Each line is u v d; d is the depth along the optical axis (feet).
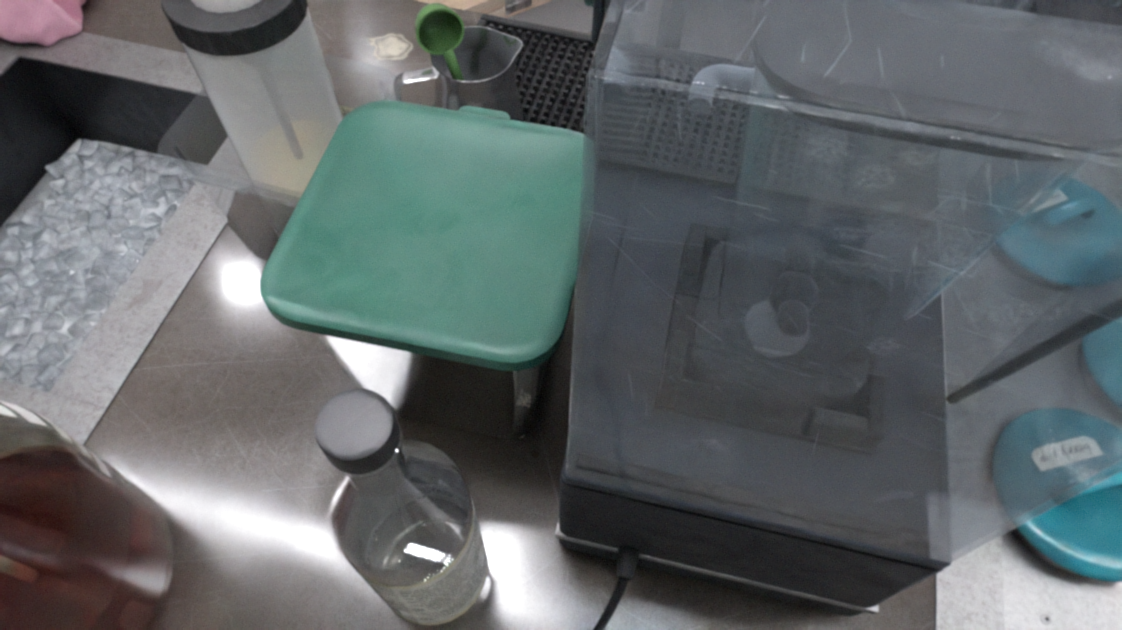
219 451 2.019
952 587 1.853
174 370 2.144
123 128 3.045
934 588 1.857
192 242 2.376
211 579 1.845
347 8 3.002
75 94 2.939
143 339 2.189
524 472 1.999
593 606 1.824
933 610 1.830
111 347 2.174
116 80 2.796
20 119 2.897
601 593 1.840
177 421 2.062
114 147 3.147
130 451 2.015
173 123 2.926
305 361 2.165
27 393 2.094
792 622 1.811
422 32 2.273
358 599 1.825
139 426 2.053
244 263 2.343
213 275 2.318
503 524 1.926
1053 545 1.868
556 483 1.985
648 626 1.802
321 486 1.972
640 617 1.812
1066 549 1.862
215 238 2.385
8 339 2.659
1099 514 1.913
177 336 2.203
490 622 1.802
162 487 1.964
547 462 2.015
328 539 1.900
